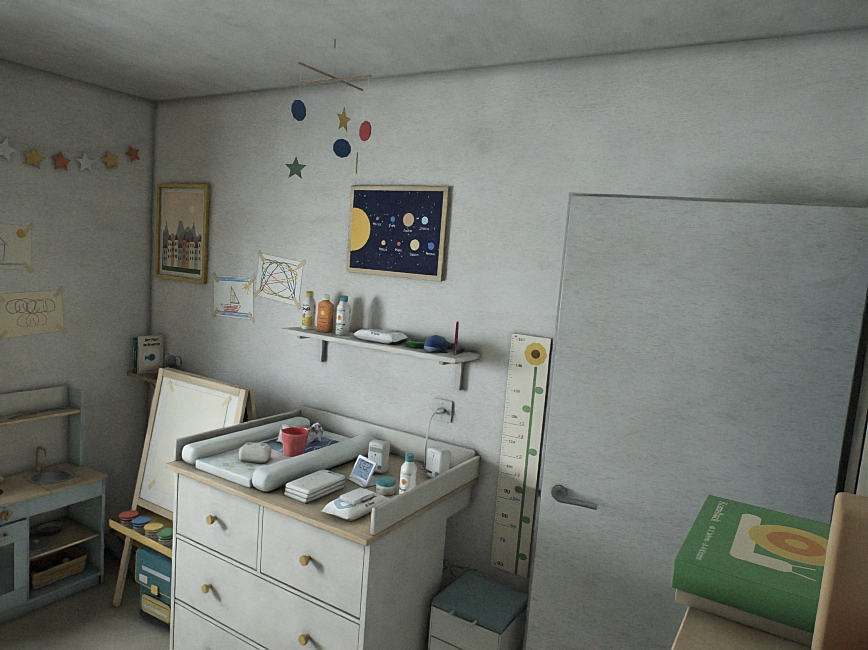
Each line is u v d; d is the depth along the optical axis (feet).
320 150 9.305
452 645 7.215
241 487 7.239
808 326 5.830
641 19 5.938
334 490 7.293
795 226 5.789
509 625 7.062
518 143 7.625
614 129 7.005
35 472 10.085
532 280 7.637
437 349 7.841
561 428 6.634
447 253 8.252
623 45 6.662
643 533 6.468
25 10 7.003
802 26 5.814
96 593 10.113
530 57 7.283
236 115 10.210
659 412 6.311
